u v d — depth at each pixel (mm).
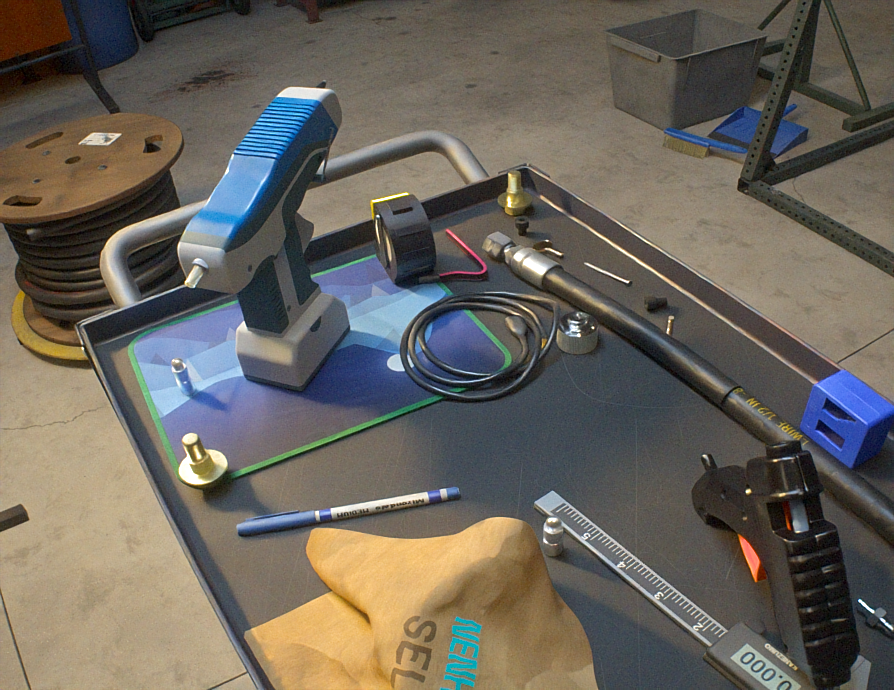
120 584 1493
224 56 3578
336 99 623
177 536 528
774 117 2257
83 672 1347
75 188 1783
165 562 1530
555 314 681
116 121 2050
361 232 813
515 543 451
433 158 2680
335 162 838
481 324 712
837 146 2532
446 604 432
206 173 2715
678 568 517
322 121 612
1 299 2241
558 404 637
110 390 642
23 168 1892
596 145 2688
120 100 3291
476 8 3841
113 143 1947
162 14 3915
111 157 1887
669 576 513
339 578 486
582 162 2604
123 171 1825
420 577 441
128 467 1725
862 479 532
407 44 3510
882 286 2039
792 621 425
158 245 1956
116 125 2030
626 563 515
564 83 3088
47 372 1982
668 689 453
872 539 519
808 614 413
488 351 685
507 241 771
